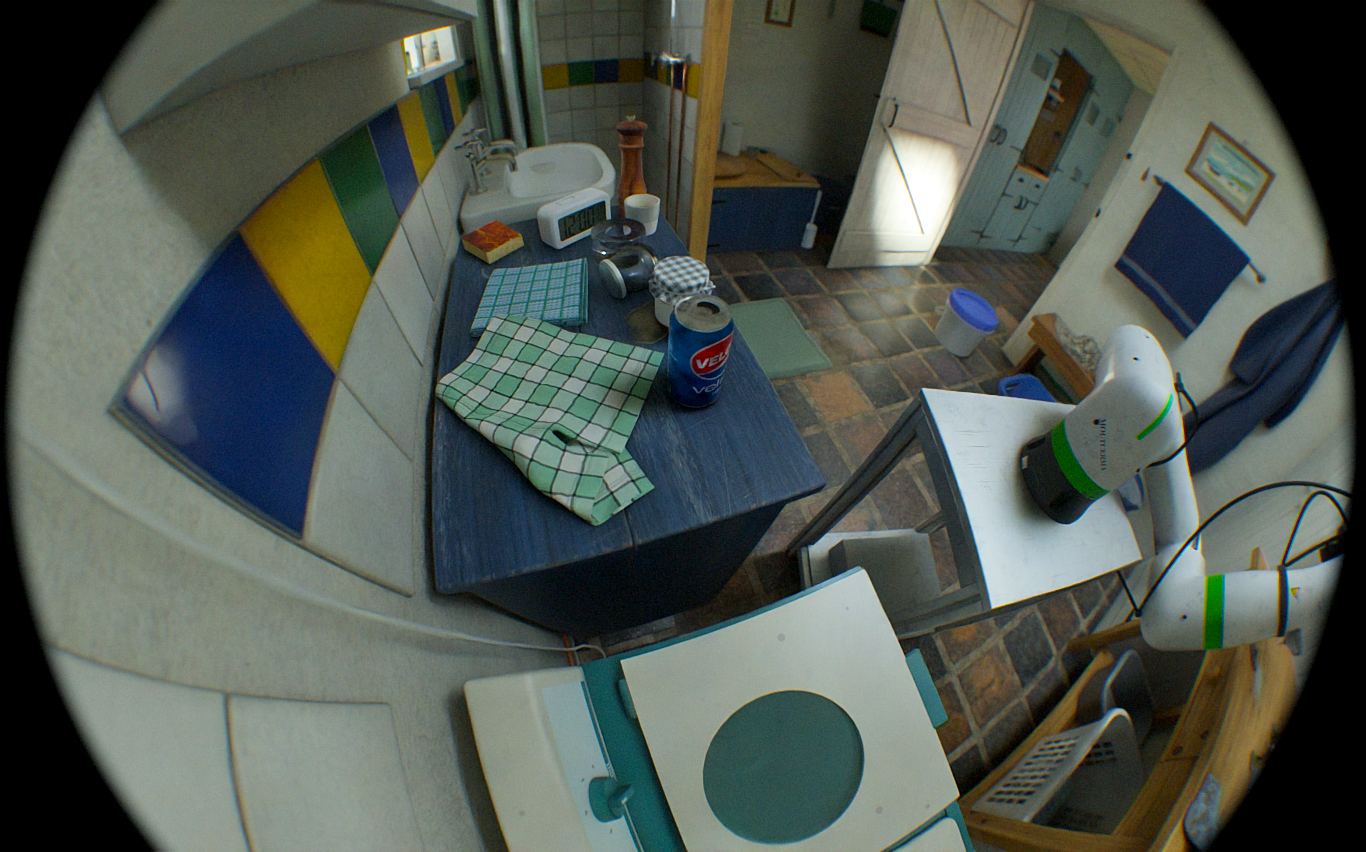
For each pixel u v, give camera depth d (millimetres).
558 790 206
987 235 2616
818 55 1650
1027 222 2585
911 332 1891
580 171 1077
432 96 532
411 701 238
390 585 271
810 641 365
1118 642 794
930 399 535
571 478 378
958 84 1235
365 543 248
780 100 1883
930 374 1716
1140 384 271
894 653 355
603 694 340
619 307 546
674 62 1086
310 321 220
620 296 534
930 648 1010
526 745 223
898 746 294
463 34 764
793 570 1166
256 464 148
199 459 103
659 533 364
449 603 386
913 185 1738
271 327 172
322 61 185
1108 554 384
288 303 192
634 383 461
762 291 1970
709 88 1100
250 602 122
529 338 488
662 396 457
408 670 255
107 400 51
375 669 212
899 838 231
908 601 874
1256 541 361
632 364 479
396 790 154
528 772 211
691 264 466
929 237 2107
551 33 1262
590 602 598
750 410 453
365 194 310
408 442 377
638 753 307
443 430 412
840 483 1351
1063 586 362
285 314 188
